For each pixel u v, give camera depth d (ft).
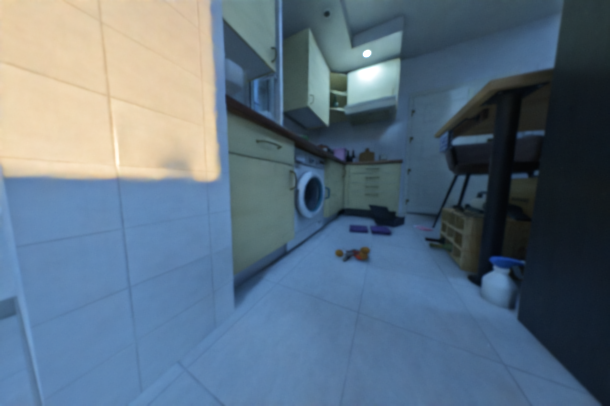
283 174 2.454
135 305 0.965
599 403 0.969
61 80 0.713
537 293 1.375
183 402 0.965
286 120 5.756
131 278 0.944
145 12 0.945
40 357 0.699
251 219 1.895
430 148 6.438
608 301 0.950
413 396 0.997
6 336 1.373
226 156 1.472
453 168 3.841
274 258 2.716
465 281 2.175
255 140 1.893
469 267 2.412
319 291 1.961
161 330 1.088
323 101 5.992
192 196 1.226
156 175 1.026
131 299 0.949
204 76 1.264
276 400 0.976
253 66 3.250
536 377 1.098
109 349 0.879
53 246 0.714
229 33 2.534
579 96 1.148
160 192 1.048
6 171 0.618
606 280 0.963
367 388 1.035
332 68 6.593
